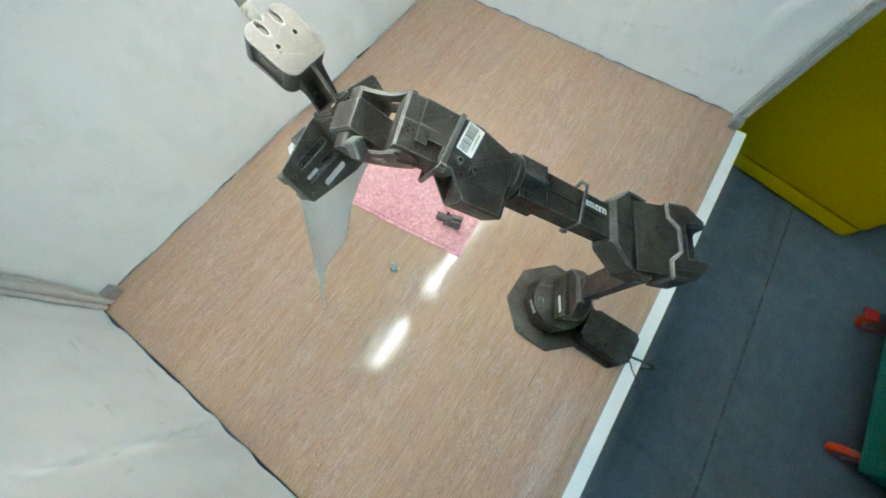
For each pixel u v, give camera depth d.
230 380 0.730
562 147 0.934
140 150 0.691
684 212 0.363
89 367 0.594
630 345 0.689
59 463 0.411
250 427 0.696
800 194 1.607
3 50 0.473
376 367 0.734
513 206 0.299
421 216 0.860
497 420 0.692
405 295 0.791
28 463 0.386
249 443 0.685
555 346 0.734
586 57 1.056
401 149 0.241
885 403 1.193
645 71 1.019
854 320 1.441
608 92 1.003
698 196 0.871
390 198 0.881
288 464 0.670
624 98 0.993
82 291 0.739
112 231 0.733
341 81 1.039
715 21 0.828
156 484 0.472
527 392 0.710
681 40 0.901
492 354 0.739
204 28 0.670
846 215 1.524
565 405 0.700
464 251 0.828
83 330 0.672
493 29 1.109
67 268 0.700
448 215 0.836
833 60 1.245
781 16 0.753
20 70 0.496
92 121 0.599
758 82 0.873
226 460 0.611
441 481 0.655
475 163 0.258
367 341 0.754
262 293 0.799
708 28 0.847
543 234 0.840
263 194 0.898
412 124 0.238
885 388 1.218
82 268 0.726
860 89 1.242
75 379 0.547
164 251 0.843
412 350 0.745
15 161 0.546
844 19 0.695
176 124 0.725
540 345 0.735
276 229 0.859
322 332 0.763
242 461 0.642
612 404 0.701
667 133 0.945
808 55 0.753
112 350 0.682
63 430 0.453
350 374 0.729
